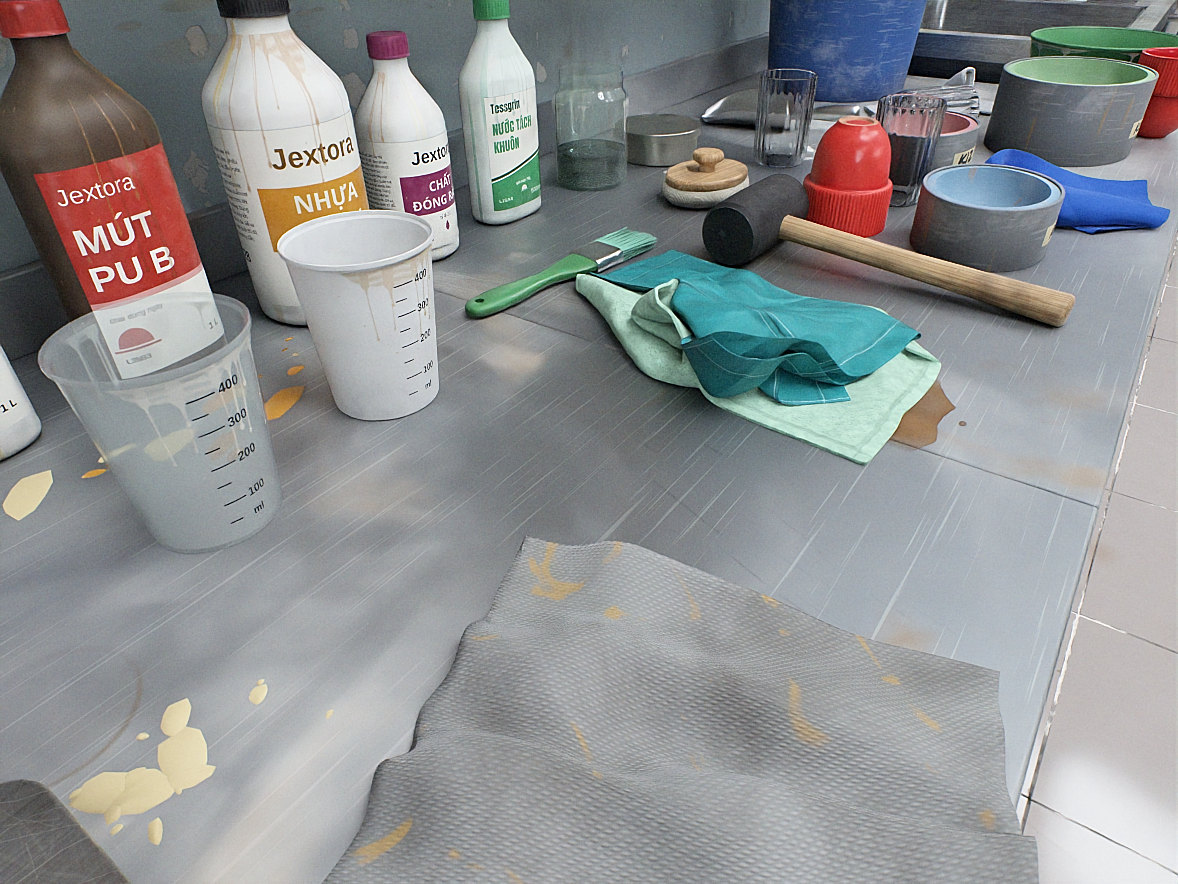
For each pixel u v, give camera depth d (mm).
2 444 468
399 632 360
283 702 330
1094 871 1032
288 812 290
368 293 445
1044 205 658
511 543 408
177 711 326
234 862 276
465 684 327
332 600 377
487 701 318
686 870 255
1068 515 418
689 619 360
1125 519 1595
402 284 452
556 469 459
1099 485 438
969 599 371
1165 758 1162
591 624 336
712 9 1241
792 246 734
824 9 1138
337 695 332
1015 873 253
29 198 444
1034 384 527
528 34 924
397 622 365
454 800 270
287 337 600
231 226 681
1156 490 1669
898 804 285
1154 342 2198
